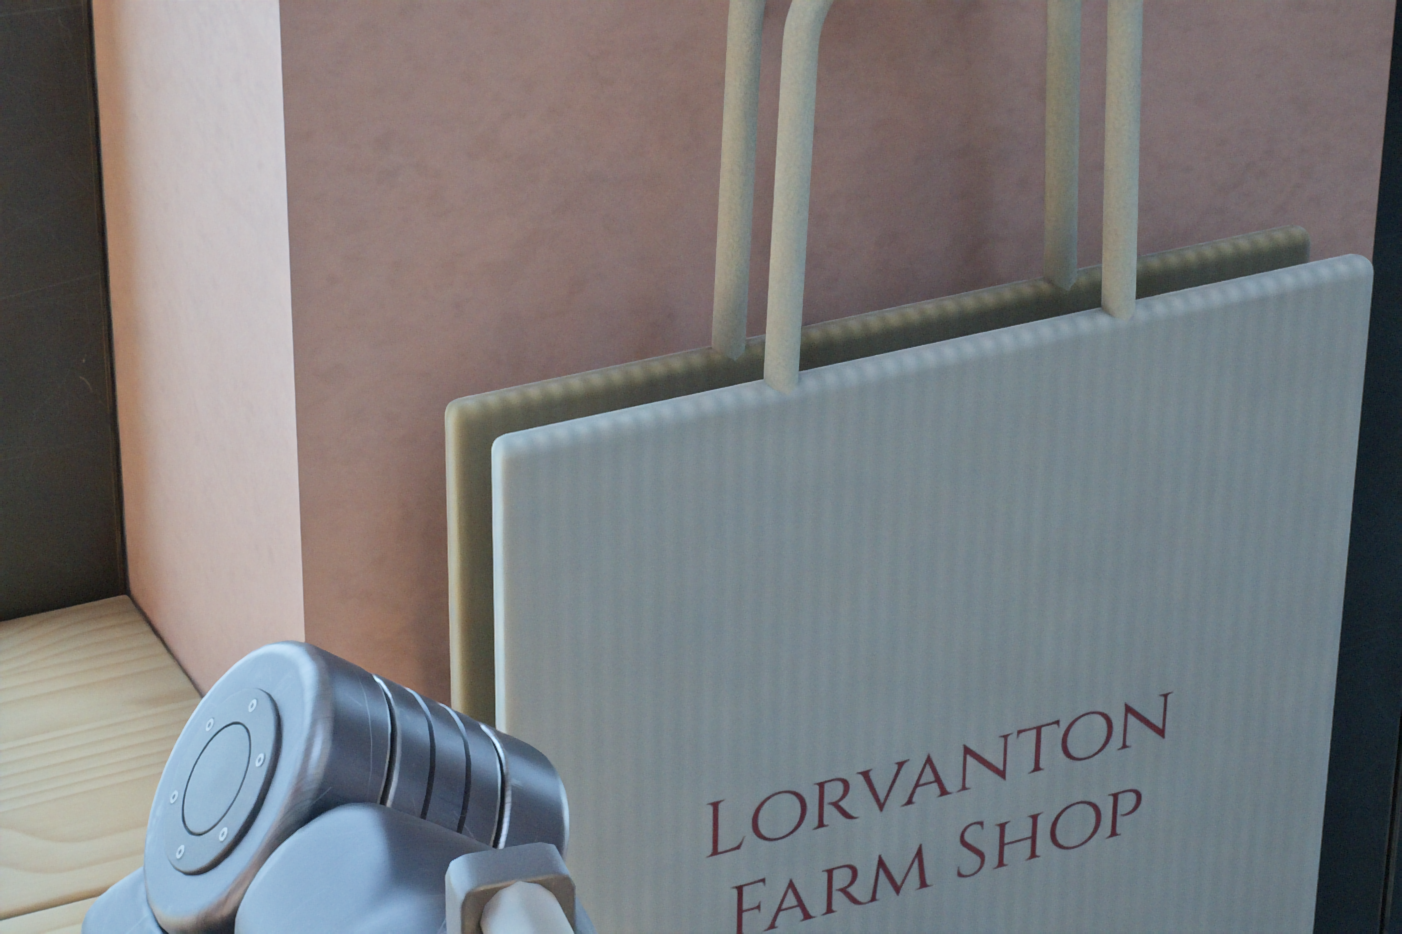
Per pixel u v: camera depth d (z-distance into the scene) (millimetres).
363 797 876
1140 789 1416
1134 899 1438
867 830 1370
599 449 1257
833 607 1323
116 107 1410
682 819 1333
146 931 905
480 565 1301
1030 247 1399
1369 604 1582
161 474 1449
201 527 1418
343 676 890
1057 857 1413
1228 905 1459
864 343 1330
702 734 1322
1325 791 1459
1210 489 1372
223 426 1372
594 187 1313
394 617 1350
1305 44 1414
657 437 1265
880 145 1354
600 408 1296
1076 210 1347
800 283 1266
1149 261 1372
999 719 1375
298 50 1246
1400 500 1566
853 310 1378
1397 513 1568
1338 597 1419
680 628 1300
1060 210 1344
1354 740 1609
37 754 1416
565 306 1327
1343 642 1584
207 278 1355
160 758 1414
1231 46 1400
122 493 1499
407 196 1284
